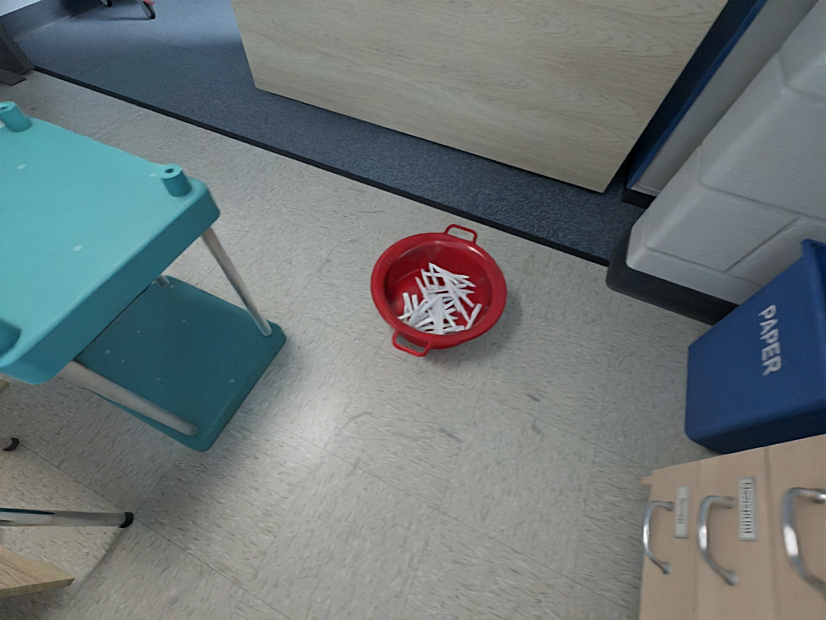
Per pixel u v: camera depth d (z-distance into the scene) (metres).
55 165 0.566
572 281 1.129
